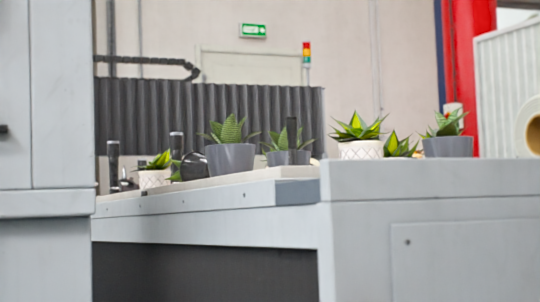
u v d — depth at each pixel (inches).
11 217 73.49
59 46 76.39
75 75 76.71
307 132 226.91
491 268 58.91
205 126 215.60
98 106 205.57
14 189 73.70
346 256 54.76
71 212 75.36
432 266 57.01
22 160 74.12
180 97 213.09
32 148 74.68
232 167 90.05
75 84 76.62
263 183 67.91
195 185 85.53
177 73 271.12
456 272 57.73
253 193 69.72
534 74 234.66
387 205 56.36
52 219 76.60
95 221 121.50
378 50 301.47
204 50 275.11
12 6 75.11
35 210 74.14
